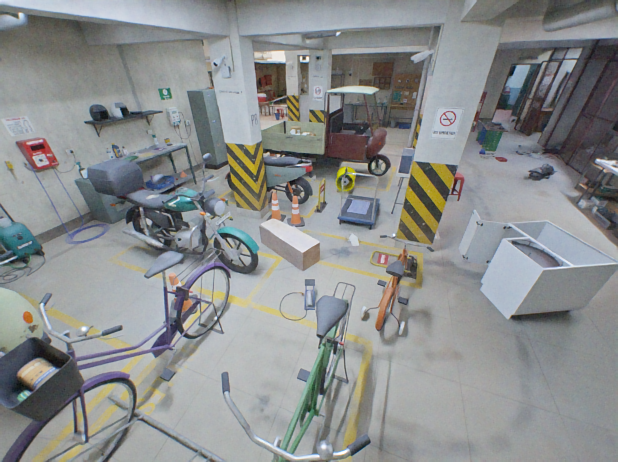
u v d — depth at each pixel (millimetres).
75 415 1455
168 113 5105
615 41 5464
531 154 6825
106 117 4007
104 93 4040
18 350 1254
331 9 2452
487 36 2135
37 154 3338
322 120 6301
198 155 6112
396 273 2162
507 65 9599
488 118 10618
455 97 2423
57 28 3388
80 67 3695
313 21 2554
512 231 2790
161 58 4792
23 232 3233
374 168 5668
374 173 5689
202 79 5778
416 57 2462
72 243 3681
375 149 5028
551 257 2595
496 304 2618
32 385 1192
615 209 4124
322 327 1305
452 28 2189
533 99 8464
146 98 4677
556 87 8443
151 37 3290
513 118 10294
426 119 2602
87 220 4171
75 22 3546
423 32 4800
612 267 2180
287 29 2674
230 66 3075
